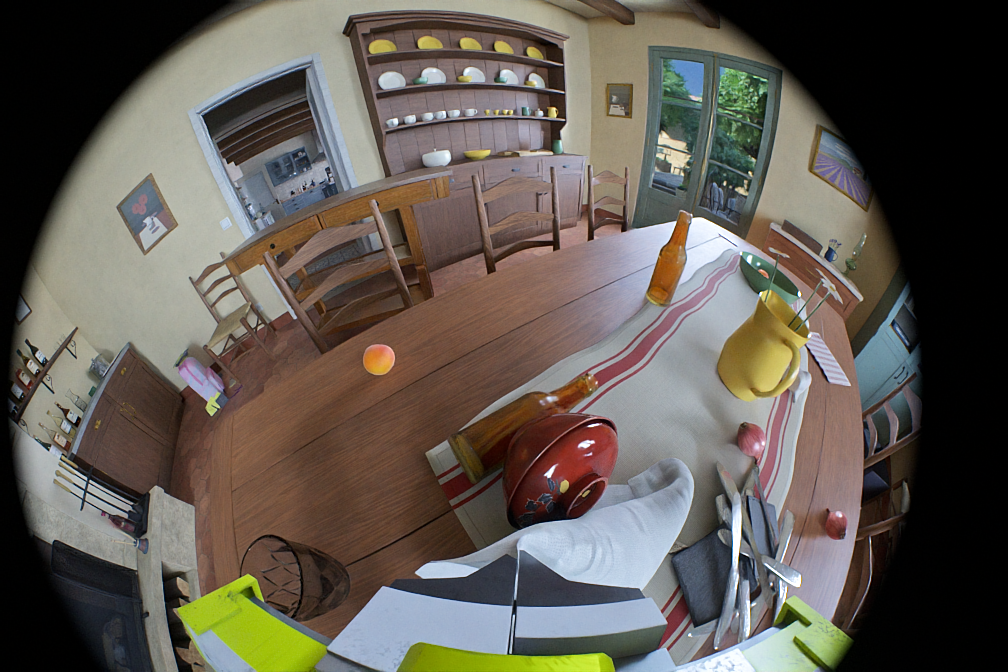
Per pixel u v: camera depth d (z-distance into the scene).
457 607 0.054
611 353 0.364
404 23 0.583
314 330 0.754
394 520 0.268
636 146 1.698
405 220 1.113
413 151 1.580
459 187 1.623
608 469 0.206
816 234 0.594
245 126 1.982
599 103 1.596
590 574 0.129
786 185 0.623
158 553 0.601
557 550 0.118
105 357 0.883
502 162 1.594
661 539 0.174
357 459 0.318
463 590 0.064
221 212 1.107
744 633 0.095
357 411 0.364
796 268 0.814
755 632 0.099
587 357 0.365
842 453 0.150
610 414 0.306
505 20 0.647
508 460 0.209
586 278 0.496
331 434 0.347
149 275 0.946
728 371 0.278
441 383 0.374
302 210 1.092
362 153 1.417
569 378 0.347
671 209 1.901
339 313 0.795
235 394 1.605
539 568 0.083
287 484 0.306
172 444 1.356
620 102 1.400
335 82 0.863
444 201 1.666
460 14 0.563
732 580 0.132
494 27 0.721
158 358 1.349
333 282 0.727
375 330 0.473
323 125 1.150
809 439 0.199
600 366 0.352
